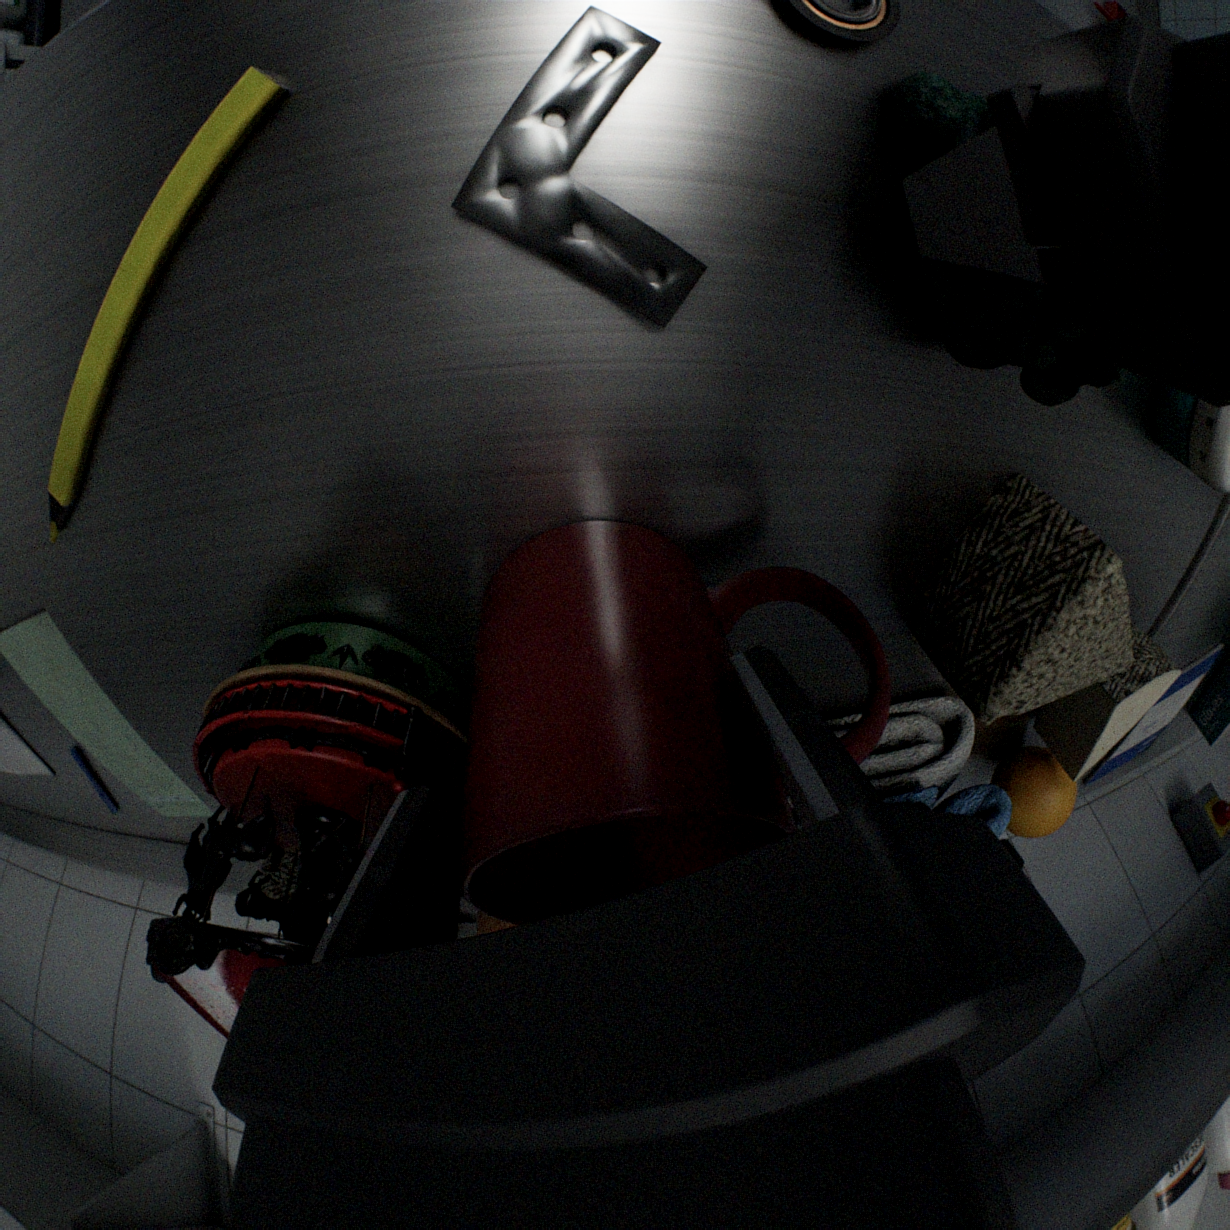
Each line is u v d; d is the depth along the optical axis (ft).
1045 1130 0.734
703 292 0.372
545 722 0.330
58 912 1.197
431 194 0.292
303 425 0.396
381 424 0.411
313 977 0.166
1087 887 1.522
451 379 0.396
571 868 0.475
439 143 0.266
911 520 0.554
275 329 0.335
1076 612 0.429
